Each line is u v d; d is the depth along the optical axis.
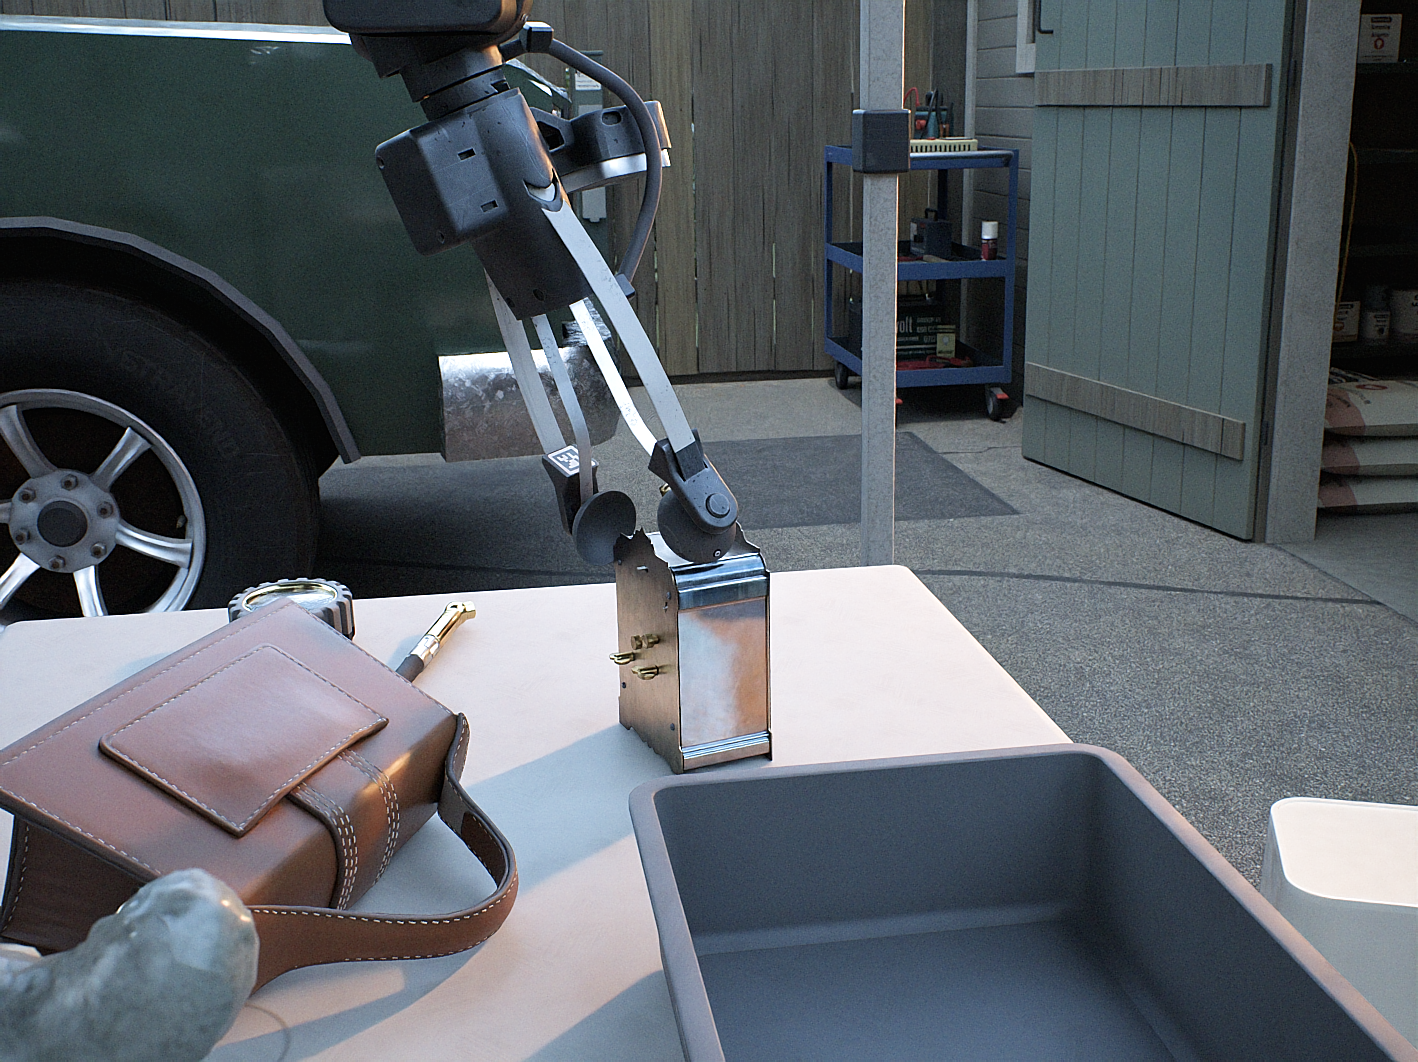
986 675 0.876
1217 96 3.595
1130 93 3.895
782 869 0.596
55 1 5.190
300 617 0.709
